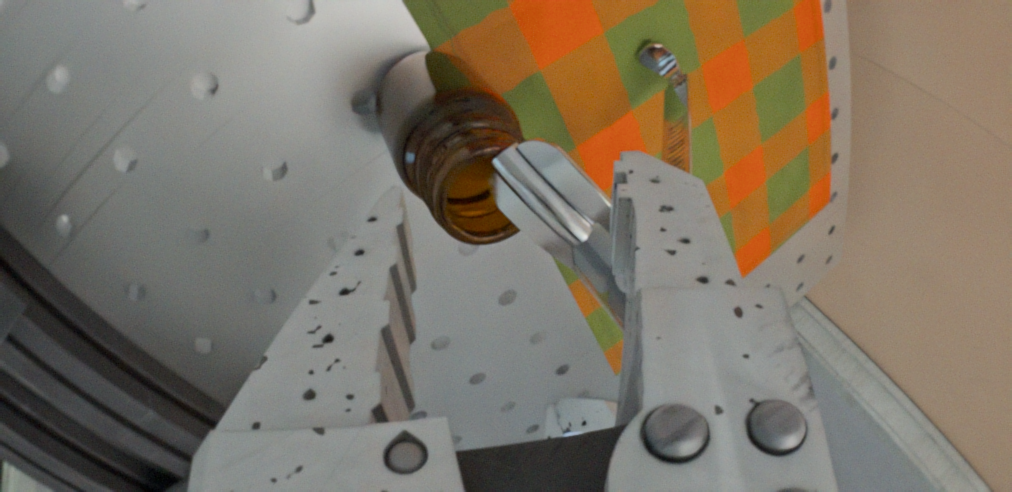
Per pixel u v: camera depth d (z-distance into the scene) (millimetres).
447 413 380
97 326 211
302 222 248
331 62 212
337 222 257
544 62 255
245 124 209
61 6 137
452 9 221
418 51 226
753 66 317
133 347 233
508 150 160
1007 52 279
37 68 143
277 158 236
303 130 223
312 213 248
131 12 157
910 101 441
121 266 211
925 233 525
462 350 347
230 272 243
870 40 446
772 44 313
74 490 217
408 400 83
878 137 526
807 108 366
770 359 51
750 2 285
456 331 335
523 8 234
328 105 222
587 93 276
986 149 364
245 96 202
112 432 210
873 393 778
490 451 53
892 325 695
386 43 218
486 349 357
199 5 171
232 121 205
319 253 262
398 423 51
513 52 245
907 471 725
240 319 261
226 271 242
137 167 193
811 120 377
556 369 405
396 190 104
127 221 202
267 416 59
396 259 85
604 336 406
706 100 315
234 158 214
